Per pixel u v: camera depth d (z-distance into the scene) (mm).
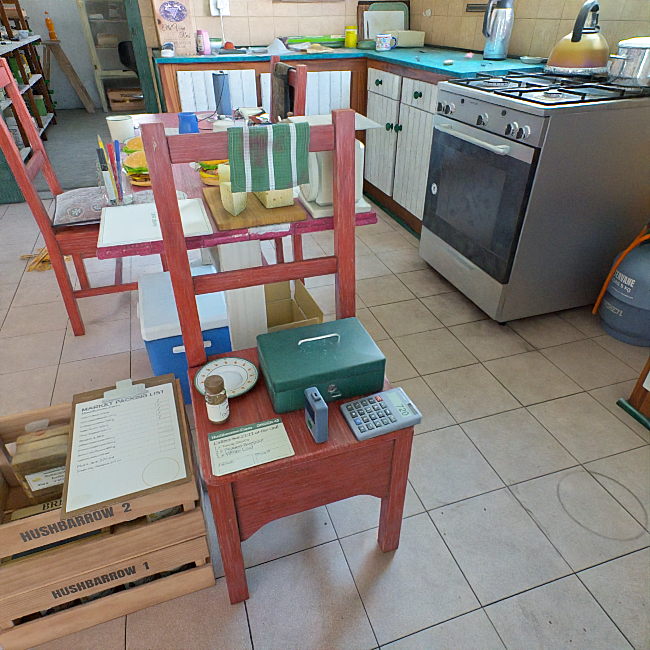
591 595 1150
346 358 1027
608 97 1657
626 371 1834
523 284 1963
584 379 1795
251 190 1016
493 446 1524
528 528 1290
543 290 2019
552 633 1082
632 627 1095
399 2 3467
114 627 1094
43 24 5843
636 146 1772
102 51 6125
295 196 1292
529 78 2190
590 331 2055
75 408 1098
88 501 893
